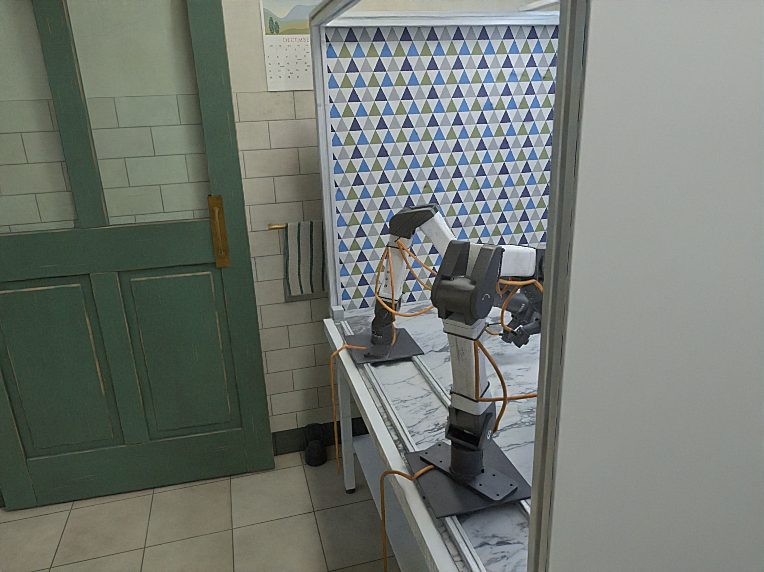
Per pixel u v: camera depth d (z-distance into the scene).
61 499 2.240
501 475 1.092
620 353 0.555
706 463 0.634
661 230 0.523
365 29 1.779
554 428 0.573
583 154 0.479
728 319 0.577
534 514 0.639
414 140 1.926
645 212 0.512
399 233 1.530
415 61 1.848
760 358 0.606
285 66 2.025
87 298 2.037
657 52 0.468
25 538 2.078
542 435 0.601
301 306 2.320
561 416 0.560
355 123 1.859
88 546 2.030
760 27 0.485
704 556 0.683
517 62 1.936
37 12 1.733
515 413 1.365
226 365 2.228
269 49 1.994
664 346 0.566
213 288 2.119
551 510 0.599
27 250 1.934
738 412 0.622
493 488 1.057
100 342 2.095
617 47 0.457
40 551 2.015
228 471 2.360
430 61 1.860
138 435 2.227
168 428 2.249
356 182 1.919
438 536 1.002
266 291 2.262
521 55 1.932
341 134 1.858
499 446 1.242
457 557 0.952
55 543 2.049
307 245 2.187
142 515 2.171
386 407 1.373
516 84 1.958
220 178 1.995
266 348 2.335
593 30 0.448
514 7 2.180
